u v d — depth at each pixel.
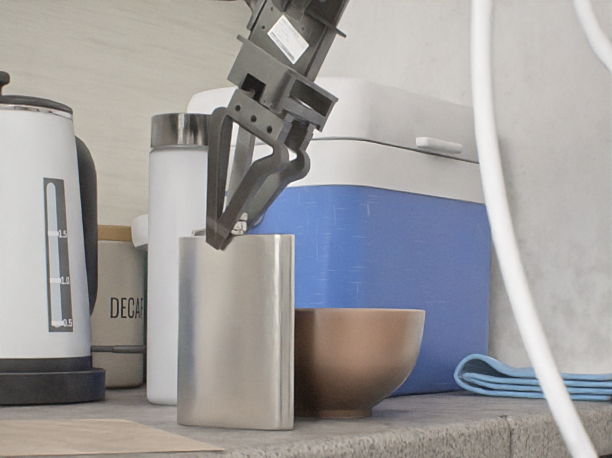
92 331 1.322
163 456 0.707
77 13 1.481
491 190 0.462
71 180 1.145
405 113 1.257
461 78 1.525
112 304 1.330
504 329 1.480
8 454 0.695
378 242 1.215
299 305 1.204
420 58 1.558
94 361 1.321
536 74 1.471
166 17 1.603
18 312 1.088
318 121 0.941
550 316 1.449
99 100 1.507
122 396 1.215
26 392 1.074
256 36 0.888
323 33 0.879
